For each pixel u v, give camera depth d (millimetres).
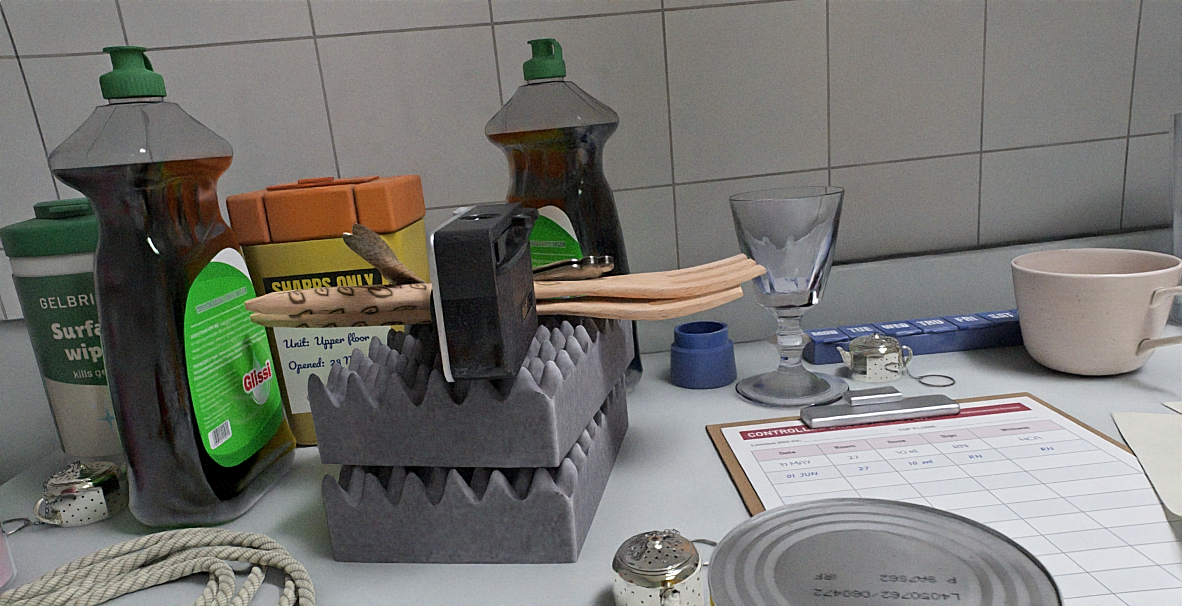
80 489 481
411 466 426
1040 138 764
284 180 695
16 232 510
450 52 685
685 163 731
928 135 751
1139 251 599
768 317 739
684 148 728
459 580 386
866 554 191
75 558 445
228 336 479
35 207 530
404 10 673
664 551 336
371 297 450
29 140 665
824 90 730
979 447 468
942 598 172
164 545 423
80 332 522
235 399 482
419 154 702
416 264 591
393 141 697
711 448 511
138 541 445
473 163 709
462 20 680
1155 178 788
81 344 524
